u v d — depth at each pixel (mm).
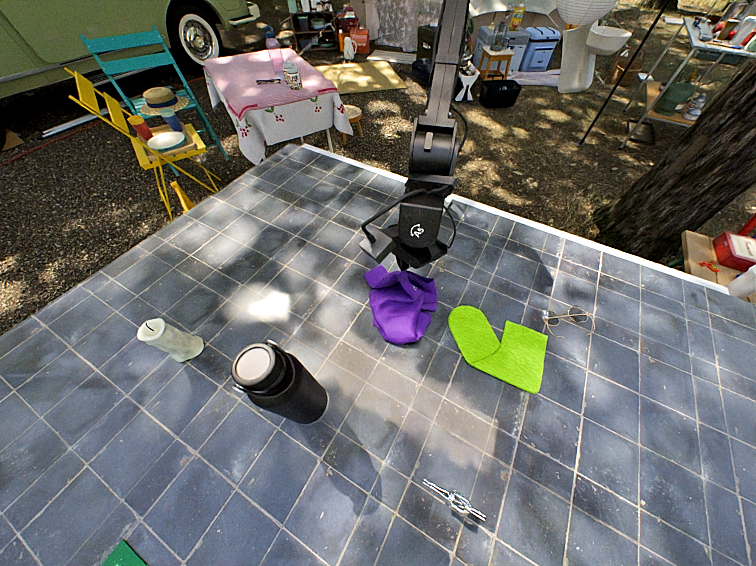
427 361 566
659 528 420
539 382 541
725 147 1210
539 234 789
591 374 556
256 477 448
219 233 768
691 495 444
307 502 430
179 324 604
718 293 679
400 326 578
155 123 2705
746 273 1002
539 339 595
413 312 604
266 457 464
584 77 2270
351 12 4006
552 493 443
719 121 1209
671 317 637
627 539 412
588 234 1904
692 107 2286
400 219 378
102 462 455
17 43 2145
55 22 2224
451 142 366
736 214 2054
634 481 454
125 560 388
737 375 561
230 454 465
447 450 475
